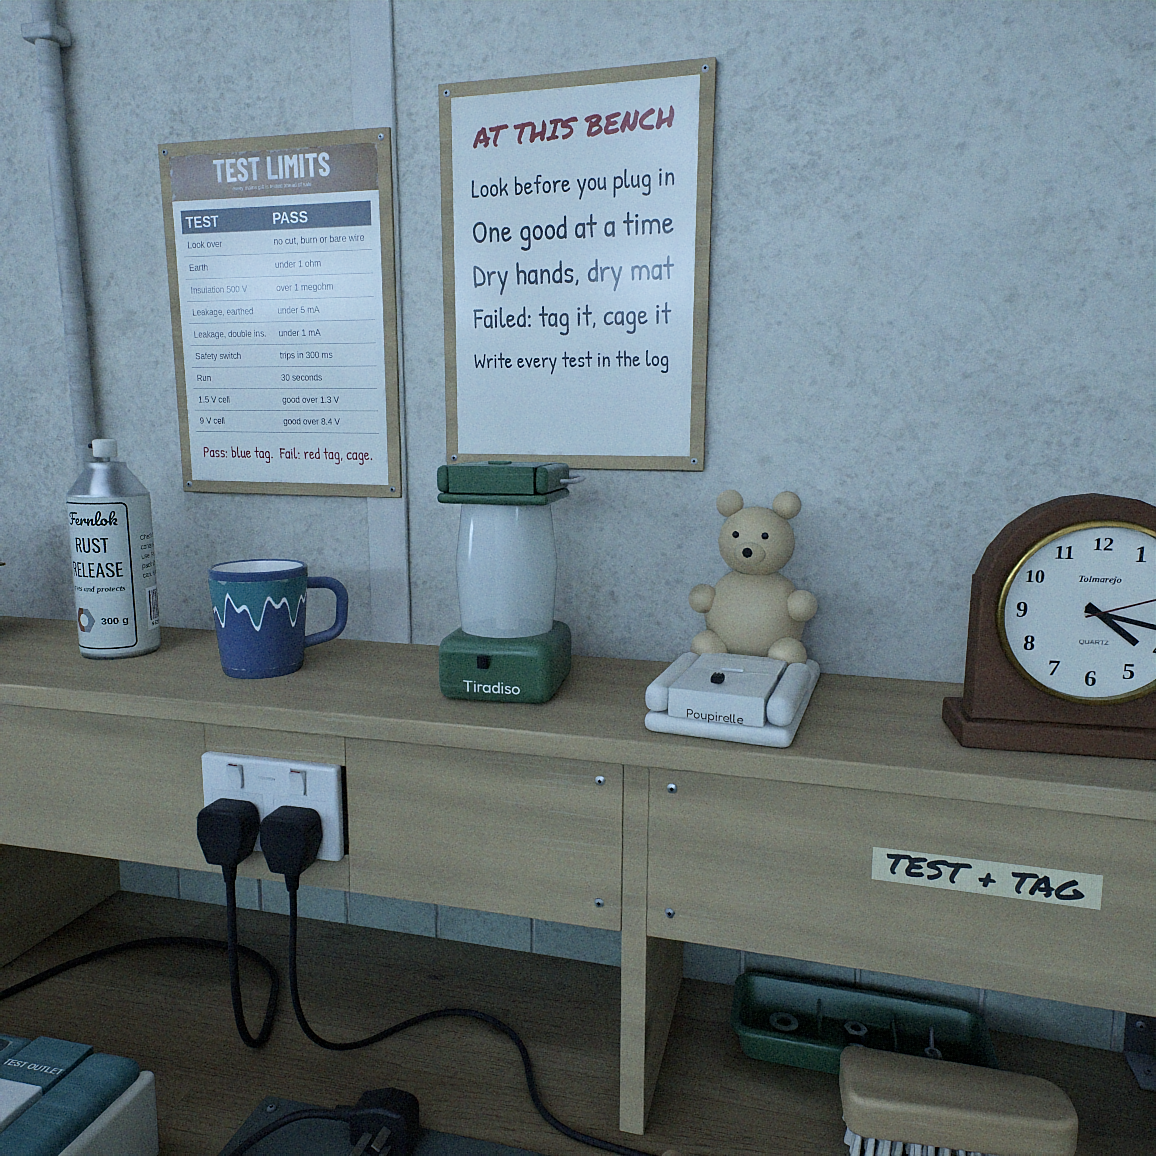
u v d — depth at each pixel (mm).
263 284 844
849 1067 656
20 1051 623
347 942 903
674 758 597
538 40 756
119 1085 598
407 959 874
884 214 709
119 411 917
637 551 801
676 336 755
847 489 748
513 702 685
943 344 713
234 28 823
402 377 828
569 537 816
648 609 807
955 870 573
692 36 725
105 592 795
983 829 565
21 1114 574
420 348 824
